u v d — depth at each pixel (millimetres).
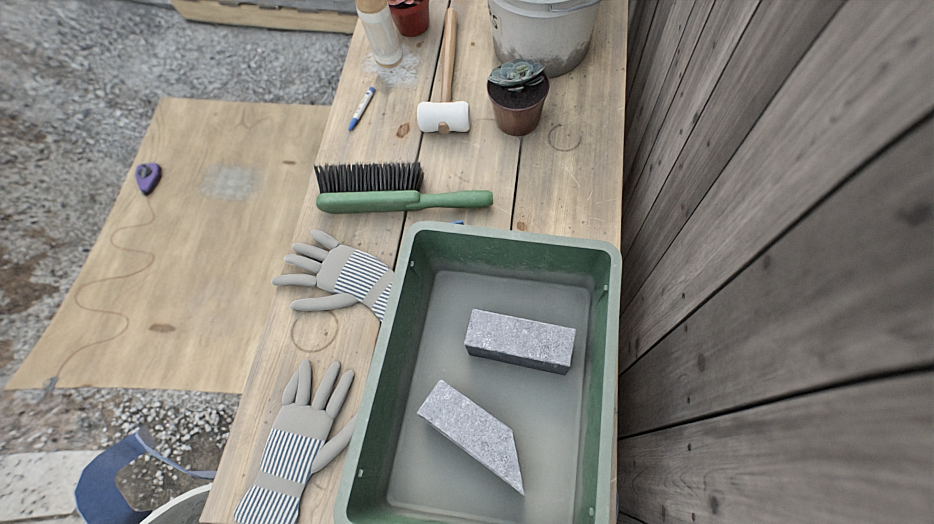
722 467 518
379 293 857
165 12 2291
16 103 2092
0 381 1663
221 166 1953
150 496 1513
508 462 678
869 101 341
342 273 863
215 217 1865
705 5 739
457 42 1098
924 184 289
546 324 751
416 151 990
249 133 2013
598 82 1040
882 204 317
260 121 2035
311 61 2154
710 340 583
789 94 446
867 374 315
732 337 521
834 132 373
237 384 1618
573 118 1007
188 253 1811
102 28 2239
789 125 441
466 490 740
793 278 410
